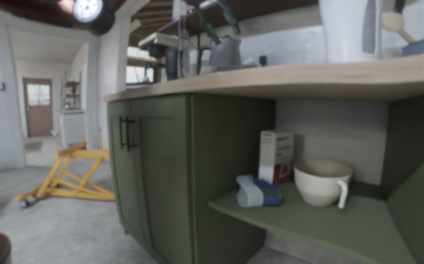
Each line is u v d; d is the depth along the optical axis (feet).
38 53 14.113
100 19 1.420
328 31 1.174
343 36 1.071
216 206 1.970
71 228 3.558
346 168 1.847
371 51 1.020
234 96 2.248
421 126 1.026
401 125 1.382
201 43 4.151
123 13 7.192
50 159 8.940
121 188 3.244
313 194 1.683
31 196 4.789
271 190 2.279
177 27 3.679
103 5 1.373
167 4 13.864
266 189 2.319
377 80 0.704
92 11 1.358
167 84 1.822
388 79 0.674
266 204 1.931
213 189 2.094
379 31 1.022
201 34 4.127
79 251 2.922
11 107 6.926
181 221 1.986
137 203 2.748
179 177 1.922
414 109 1.144
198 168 1.899
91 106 9.950
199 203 1.945
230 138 2.248
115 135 3.164
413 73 0.621
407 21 1.751
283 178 2.455
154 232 2.544
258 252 3.228
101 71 9.408
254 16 3.141
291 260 2.877
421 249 0.946
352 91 1.083
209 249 2.136
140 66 22.941
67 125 10.808
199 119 1.861
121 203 3.376
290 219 1.592
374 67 0.706
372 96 1.274
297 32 2.690
